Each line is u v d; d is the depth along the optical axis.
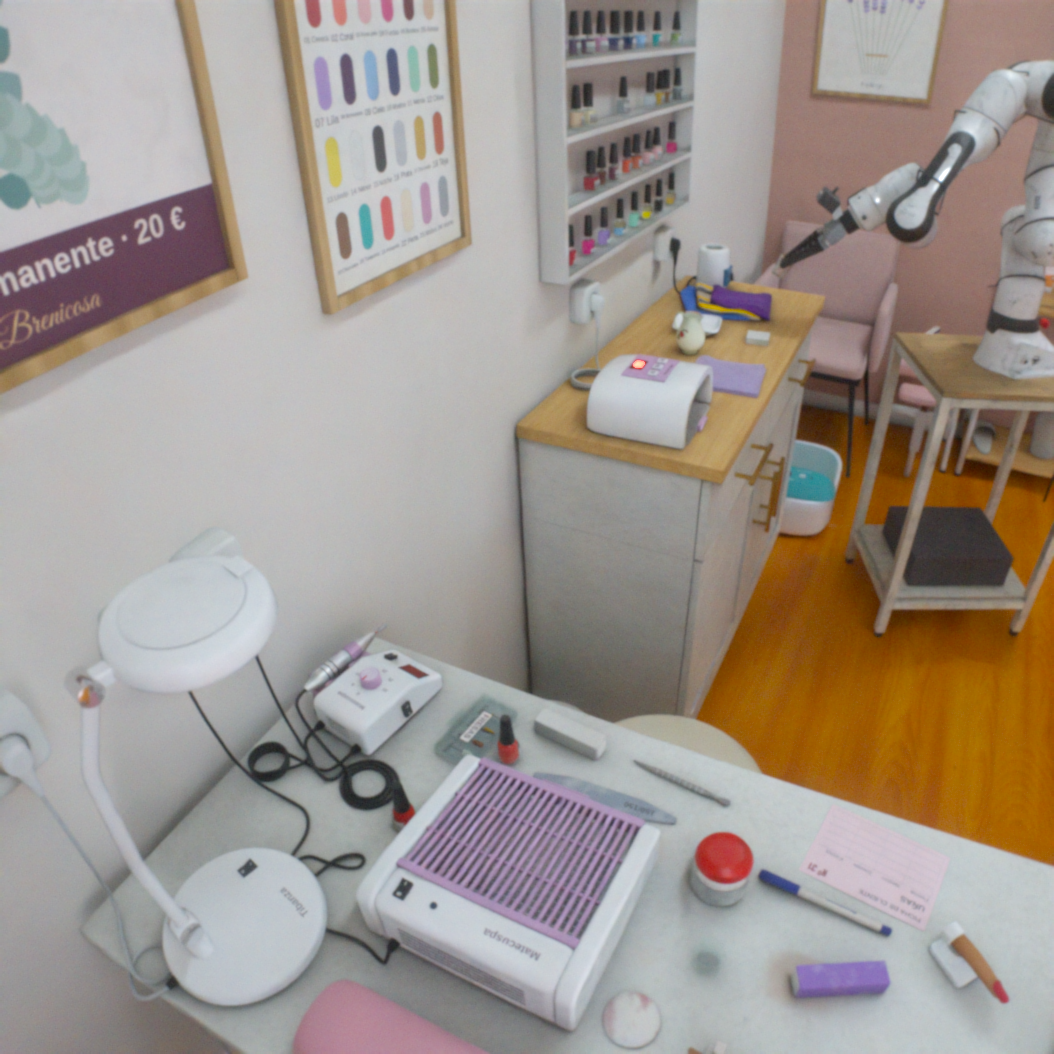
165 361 0.748
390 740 0.990
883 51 2.496
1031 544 2.525
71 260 0.618
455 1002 0.715
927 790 1.758
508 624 1.702
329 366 0.978
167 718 0.866
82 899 0.796
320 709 0.971
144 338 0.718
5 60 0.523
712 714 1.991
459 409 1.294
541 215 1.349
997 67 2.368
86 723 0.534
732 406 1.500
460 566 1.437
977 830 1.657
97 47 0.581
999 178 2.551
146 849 0.875
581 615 1.670
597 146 1.486
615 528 1.496
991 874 0.794
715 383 1.567
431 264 1.116
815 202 2.910
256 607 0.573
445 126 1.040
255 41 0.727
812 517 2.522
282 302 0.873
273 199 0.815
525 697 1.046
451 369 1.240
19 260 0.577
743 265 2.851
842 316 3.010
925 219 1.499
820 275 2.983
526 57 1.183
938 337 2.002
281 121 0.791
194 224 0.724
